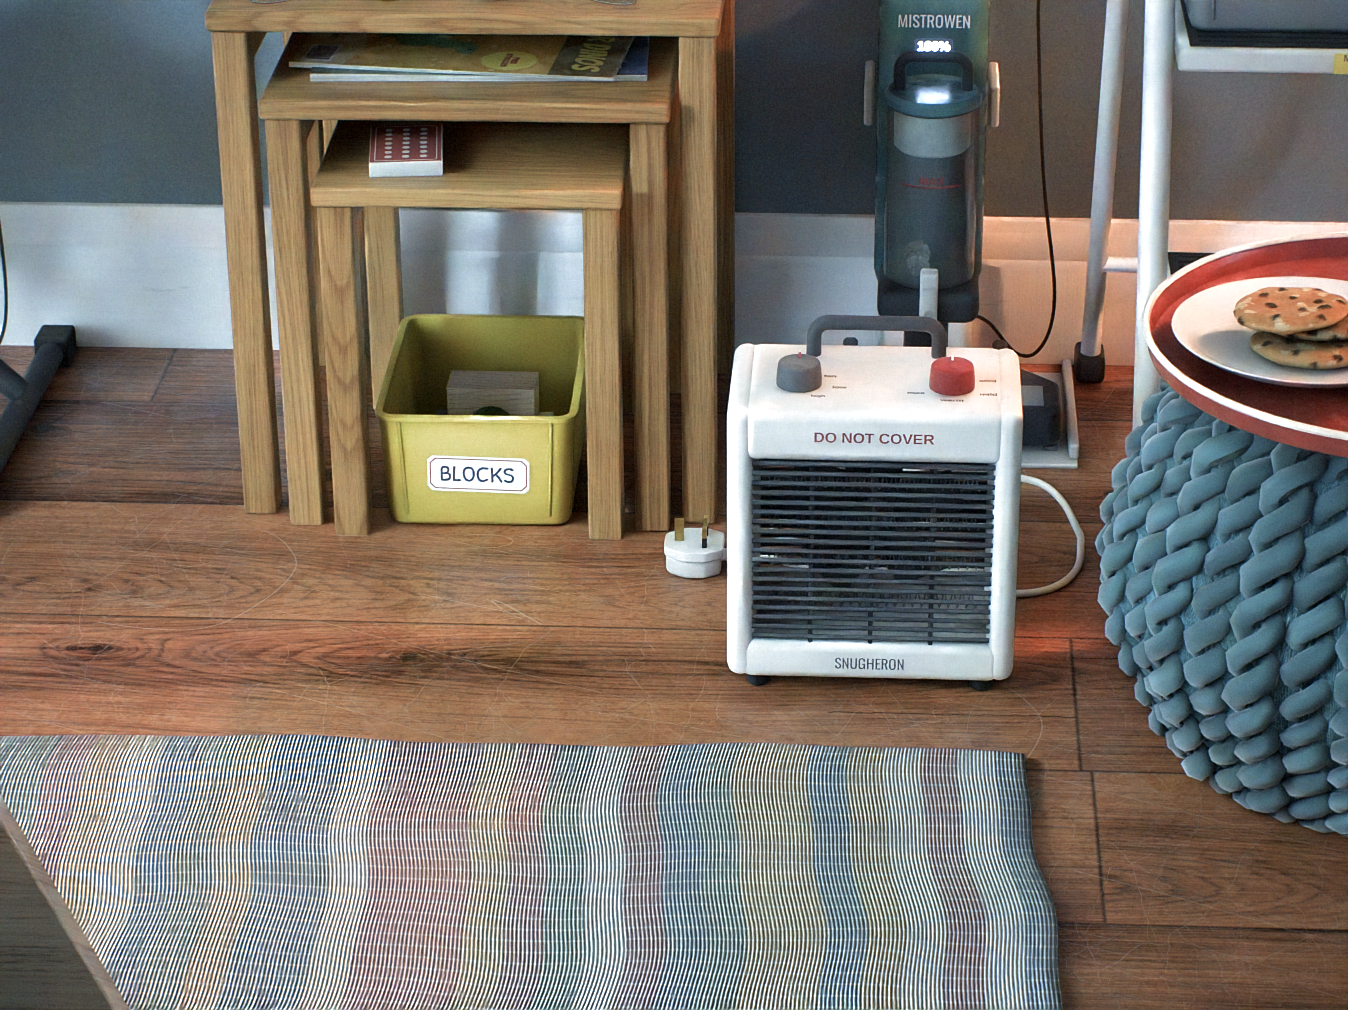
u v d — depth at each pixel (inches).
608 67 114.95
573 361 126.47
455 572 117.31
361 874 99.89
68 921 69.28
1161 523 100.29
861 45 127.89
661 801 103.54
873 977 95.08
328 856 100.75
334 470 118.65
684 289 116.46
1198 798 103.70
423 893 99.11
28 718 108.68
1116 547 102.10
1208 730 100.68
